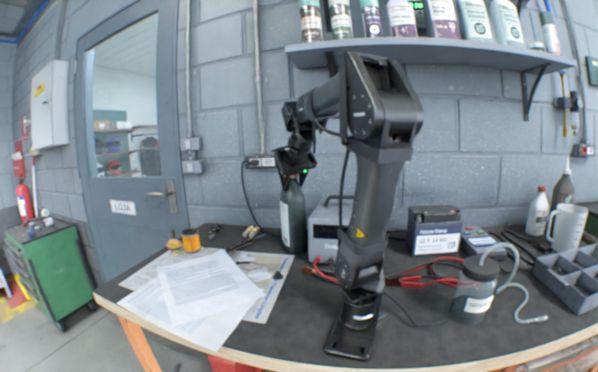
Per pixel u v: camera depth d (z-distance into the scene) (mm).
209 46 904
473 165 708
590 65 423
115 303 441
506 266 452
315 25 646
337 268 409
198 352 1208
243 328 404
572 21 411
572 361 196
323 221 601
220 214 1013
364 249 337
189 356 1166
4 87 1562
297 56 677
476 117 678
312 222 611
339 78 312
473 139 695
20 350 756
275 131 889
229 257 685
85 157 1256
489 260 335
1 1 1137
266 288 538
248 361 348
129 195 1167
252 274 603
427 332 334
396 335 346
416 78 721
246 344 362
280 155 658
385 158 283
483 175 701
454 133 714
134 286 520
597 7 321
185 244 724
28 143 1595
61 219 1436
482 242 541
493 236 627
